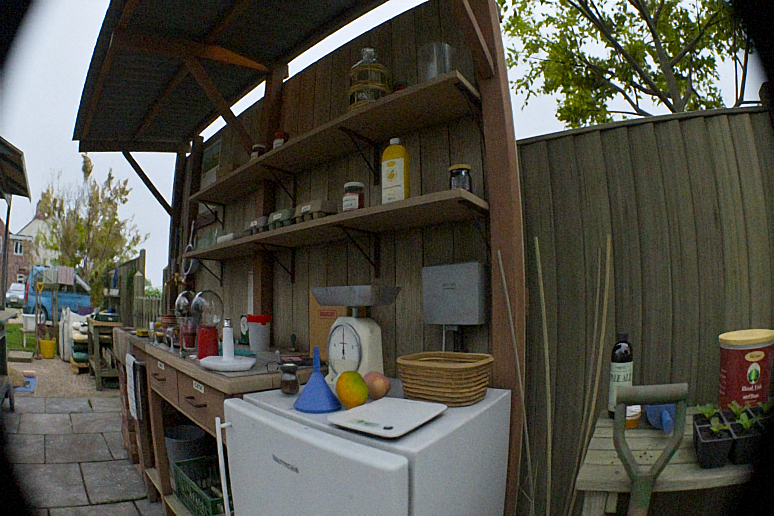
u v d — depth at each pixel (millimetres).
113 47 1140
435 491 621
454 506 678
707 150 751
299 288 1658
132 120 2130
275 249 1750
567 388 1023
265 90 1857
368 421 675
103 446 2142
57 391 3072
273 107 1829
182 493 1389
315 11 1557
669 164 846
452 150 1213
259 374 1036
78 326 4572
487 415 814
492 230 1031
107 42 1238
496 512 871
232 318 2042
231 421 831
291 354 1502
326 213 1310
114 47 1143
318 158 1549
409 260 1296
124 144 2310
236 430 814
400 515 534
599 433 712
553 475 1015
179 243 2691
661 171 867
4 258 2228
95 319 3738
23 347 4762
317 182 1629
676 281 825
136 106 1962
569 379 1021
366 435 654
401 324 1300
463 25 965
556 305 1069
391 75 1402
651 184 884
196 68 1478
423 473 592
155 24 1271
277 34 1673
